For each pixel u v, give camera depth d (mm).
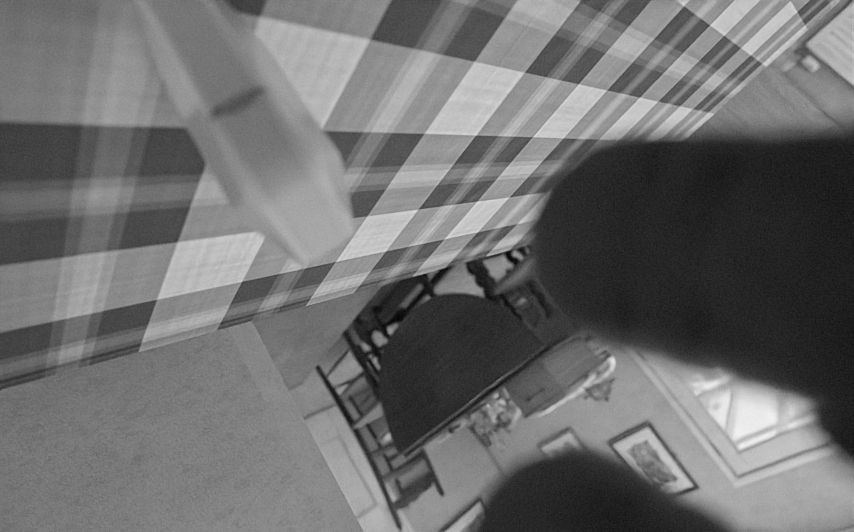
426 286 2156
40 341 169
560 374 1867
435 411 2198
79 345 184
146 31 98
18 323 156
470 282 3500
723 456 3438
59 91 105
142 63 111
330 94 152
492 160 258
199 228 169
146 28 96
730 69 365
